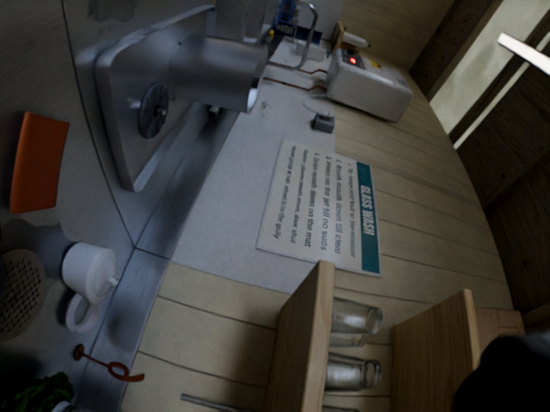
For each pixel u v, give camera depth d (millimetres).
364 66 1162
